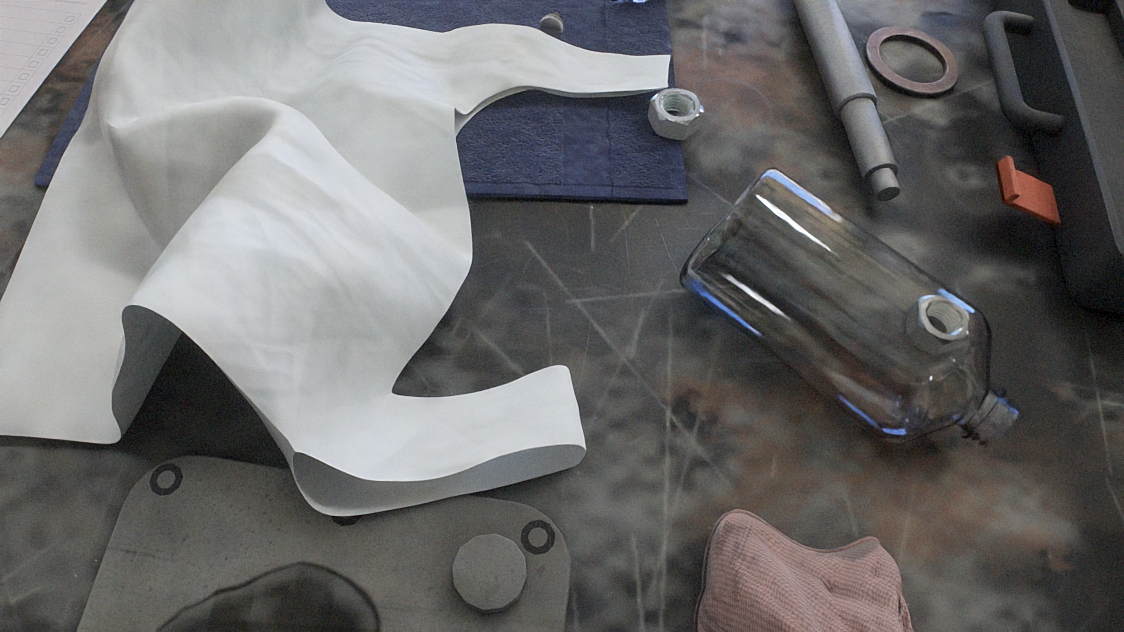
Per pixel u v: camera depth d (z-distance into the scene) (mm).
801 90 479
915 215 431
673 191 425
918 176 447
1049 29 456
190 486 324
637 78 457
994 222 432
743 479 347
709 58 489
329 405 313
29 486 328
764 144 453
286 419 287
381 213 345
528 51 458
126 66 345
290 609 300
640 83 452
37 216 397
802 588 286
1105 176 390
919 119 472
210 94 399
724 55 492
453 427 339
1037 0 475
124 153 339
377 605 304
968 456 357
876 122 435
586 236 412
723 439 357
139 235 391
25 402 337
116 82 340
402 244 349
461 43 471
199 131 342
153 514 317
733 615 283
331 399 315
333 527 319
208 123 342
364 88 418
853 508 342
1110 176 414
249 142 346
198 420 349
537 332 381
